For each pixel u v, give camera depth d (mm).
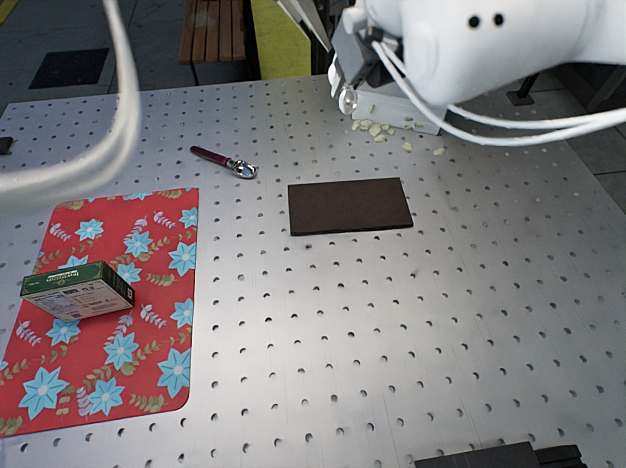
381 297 704
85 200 848
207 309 694
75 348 650
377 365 631
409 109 930
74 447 565
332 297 705
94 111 1045
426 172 893
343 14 350
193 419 586
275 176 891
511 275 729
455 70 217
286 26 1246
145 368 628
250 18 3120
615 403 593
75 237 788
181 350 646
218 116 1026
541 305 691
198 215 824
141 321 677
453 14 208
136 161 926
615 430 571
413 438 567
